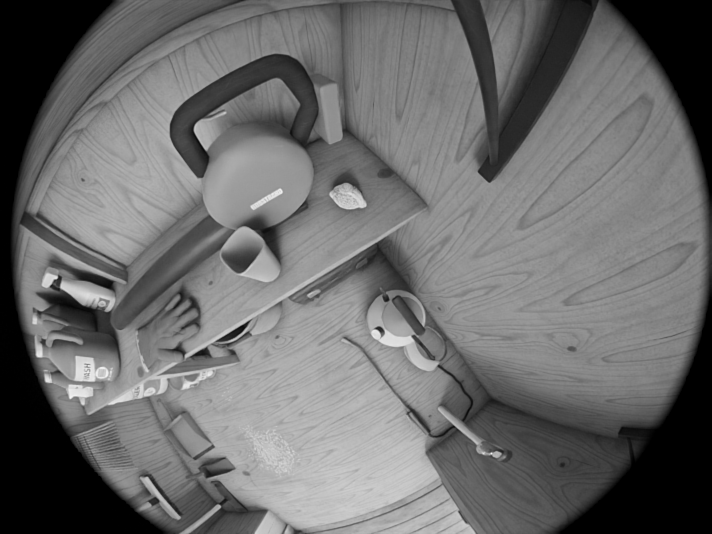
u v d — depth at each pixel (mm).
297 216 379
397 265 765
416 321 408
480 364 537
